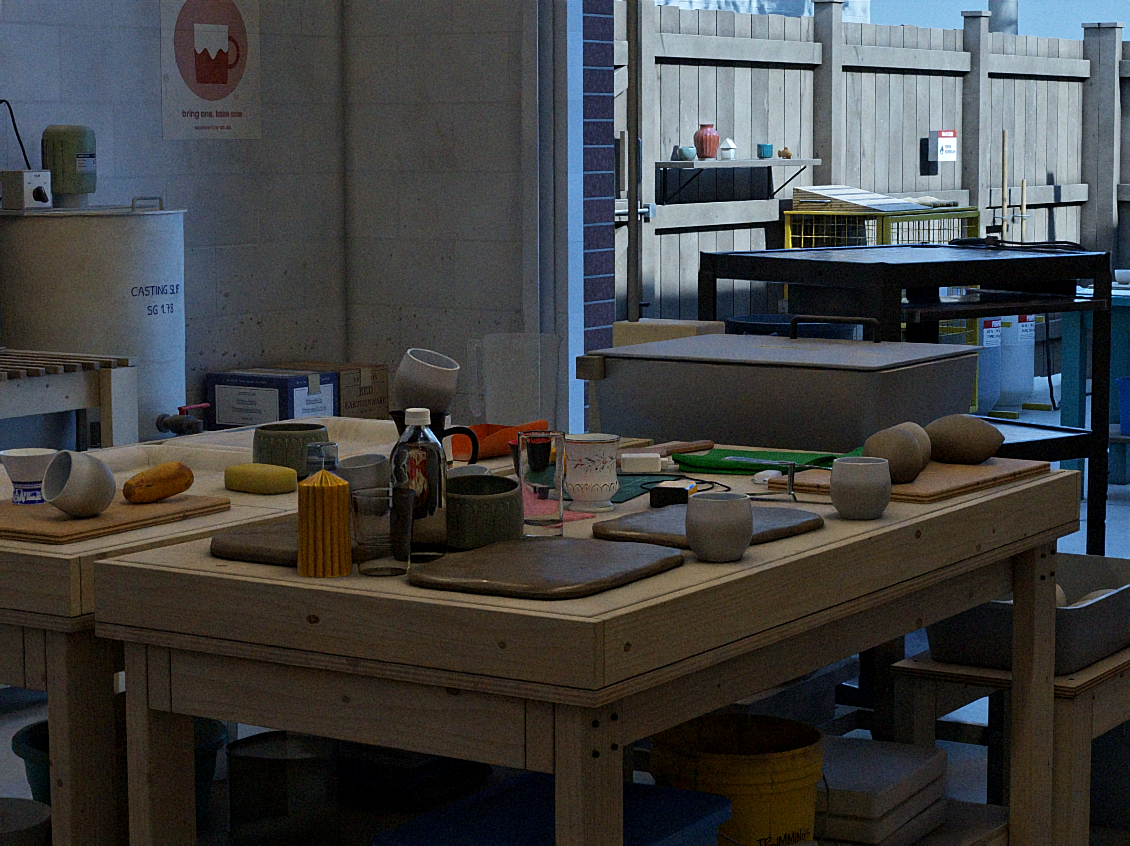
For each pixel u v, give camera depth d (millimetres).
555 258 7152
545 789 3409
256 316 7225
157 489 3519
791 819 3493
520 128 7173
